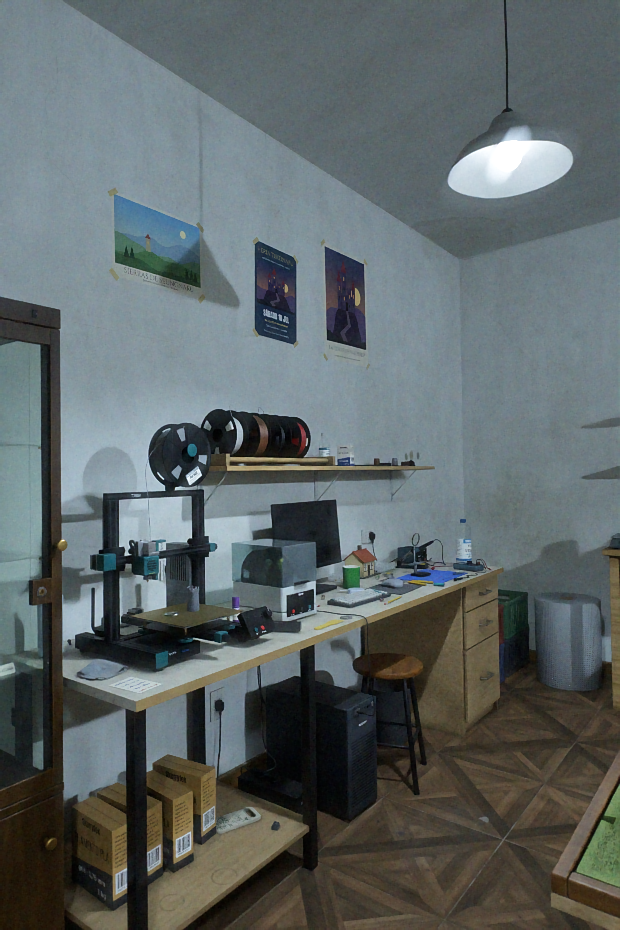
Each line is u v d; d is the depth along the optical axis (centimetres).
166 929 154.5
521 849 208.3
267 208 279.3
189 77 239.7
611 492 387.1
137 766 146.0
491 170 177.3
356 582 275.1
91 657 176.9
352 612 229.3
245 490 263.5
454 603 299.5
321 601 249.9
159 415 227.7
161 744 225.0
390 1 205.2
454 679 299.3
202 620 172.9
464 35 222.1
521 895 185.8
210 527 246.8
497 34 222.2
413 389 387.9
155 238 227.9
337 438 319.6
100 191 209.8
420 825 223.4
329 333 315.8
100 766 204.8
